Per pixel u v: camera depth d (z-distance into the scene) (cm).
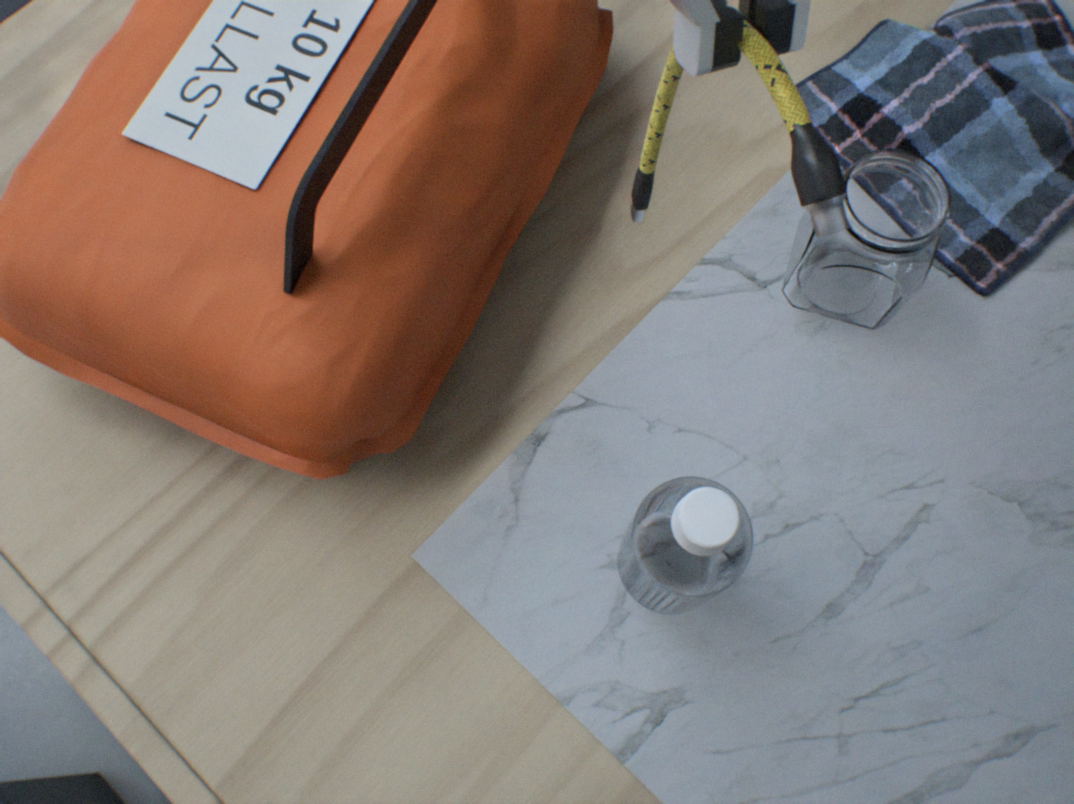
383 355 52.5
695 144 67.8
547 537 58.5
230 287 50.8
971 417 61.1
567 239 65.3
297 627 56.8
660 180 66.9
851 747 54.6
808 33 71.0
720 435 60.7
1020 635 56.7
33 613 57.5
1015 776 54.1
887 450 60.4
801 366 62.3
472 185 55.5
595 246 65.2
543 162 61.2
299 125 53.6
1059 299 63.9
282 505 59.2
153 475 59.8
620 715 55.2
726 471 59.9
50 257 52.3
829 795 53.8
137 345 52.3
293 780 54.1
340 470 55.3
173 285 51.0
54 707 103.7
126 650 56.4
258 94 54.0
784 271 64.5
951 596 57.4
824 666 56.1
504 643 56.5
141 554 58.2
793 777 54.1
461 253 55.5
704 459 60.2
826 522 58.9
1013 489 59.6
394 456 60.3
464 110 55.3
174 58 54.8
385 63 50.3
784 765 54.3
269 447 54.8
